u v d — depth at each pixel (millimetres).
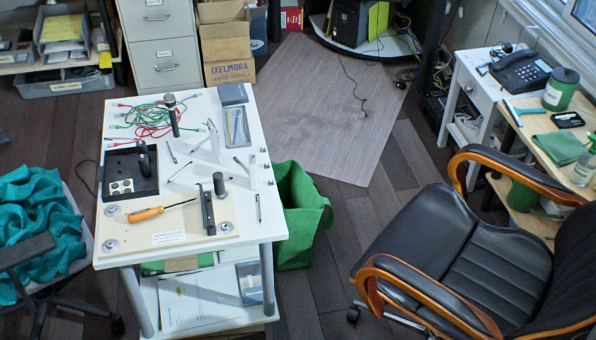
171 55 3021
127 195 1605
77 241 1786
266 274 1699
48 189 1876
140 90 3136
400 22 3478
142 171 1667
